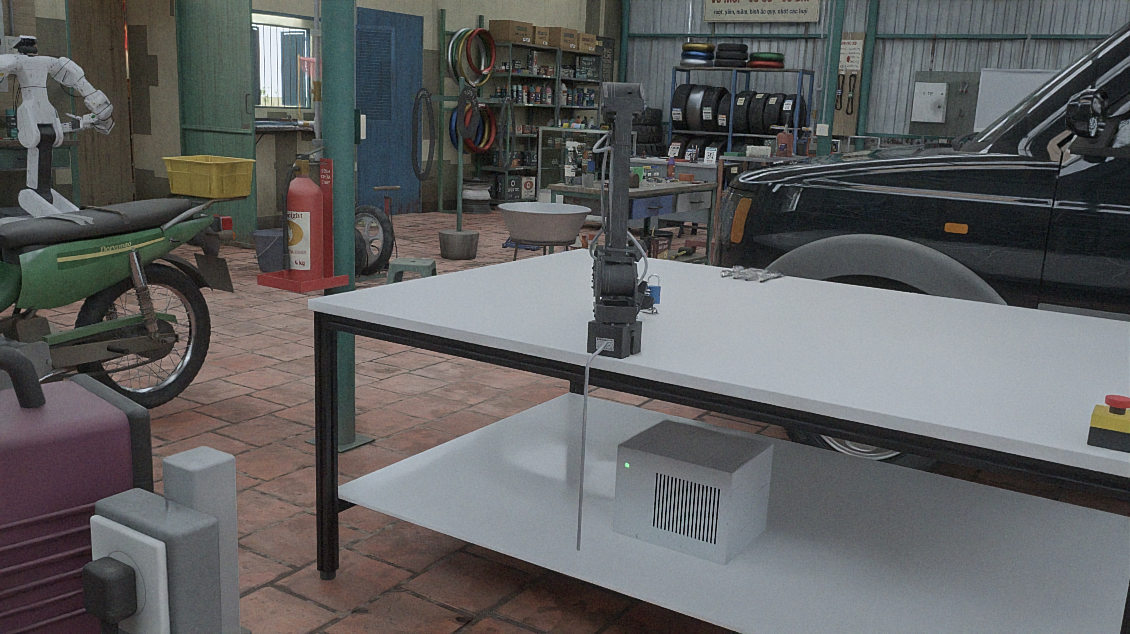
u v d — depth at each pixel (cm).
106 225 343.4
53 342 339.1
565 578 269.9
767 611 209.2
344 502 263.8
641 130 1312.2
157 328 366.5
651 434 248.4
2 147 665.1
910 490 281.0
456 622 244.2
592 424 326.3
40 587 79.5
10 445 76.0
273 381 439.4
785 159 944.1
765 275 303.2
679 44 1372.7
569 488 271.1
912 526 256.2
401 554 279.2
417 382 448.0
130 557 72.5
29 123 625.2
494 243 893.9
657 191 650.4
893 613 210.8
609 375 204.3
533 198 1203.4
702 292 280.8
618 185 204.5
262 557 273.6
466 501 259.2
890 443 175.1
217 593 74.6
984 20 1164.6
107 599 70.7
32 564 78.2
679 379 194.6
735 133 1268.0
